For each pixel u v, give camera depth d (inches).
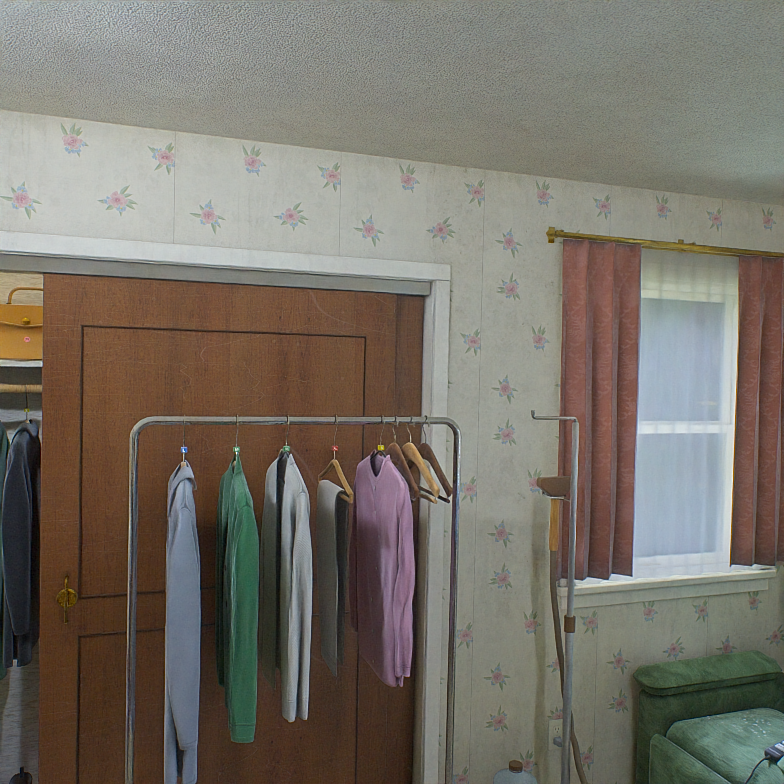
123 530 91.99
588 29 61.89
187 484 75.64
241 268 94.55
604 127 86.28
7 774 115.28
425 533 104.66
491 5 58.23
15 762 115.59
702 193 116.14
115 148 89.20
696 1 56.87
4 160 85.35
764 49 64.87
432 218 102.92
